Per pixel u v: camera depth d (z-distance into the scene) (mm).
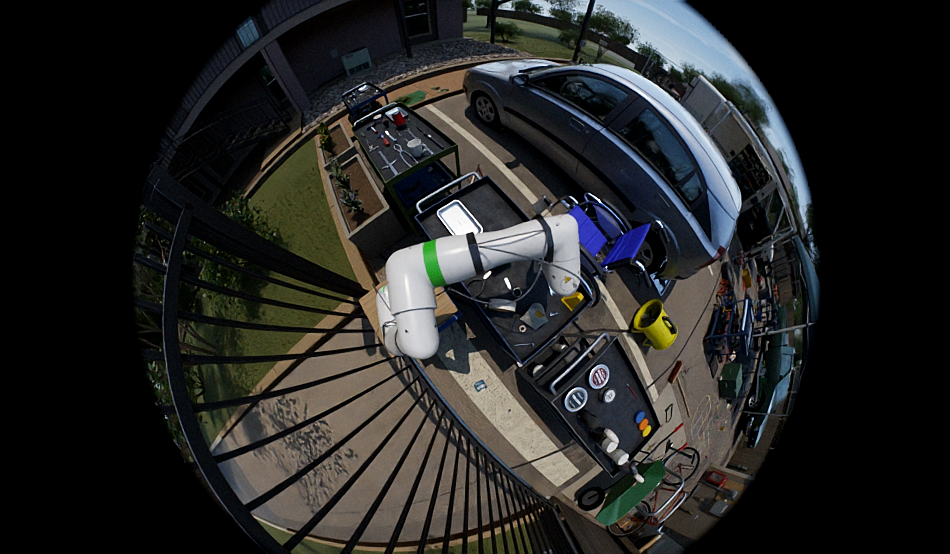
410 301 439
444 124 2291
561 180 2046
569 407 721
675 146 1211
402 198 1319
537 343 842
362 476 1180
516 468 1291
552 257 485
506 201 1013
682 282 1760
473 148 2147
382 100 2453
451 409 1451
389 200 1947
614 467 626
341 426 1345
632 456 609
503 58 2881
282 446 1115
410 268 456
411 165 1060
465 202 1012
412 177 1448
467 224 967
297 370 1462
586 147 1308
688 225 861
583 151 1366
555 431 1394
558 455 1315
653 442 1225
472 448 1359
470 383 1524
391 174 1045
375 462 1259
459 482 1241
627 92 718
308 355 523
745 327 773
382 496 310
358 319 1636
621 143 1024
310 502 827
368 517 199
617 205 1426
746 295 1701
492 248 422
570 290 512
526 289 902
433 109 2418
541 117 1450
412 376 1528
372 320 1004
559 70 969
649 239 1292
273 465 929
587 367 774
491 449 1357
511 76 1143
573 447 1322
